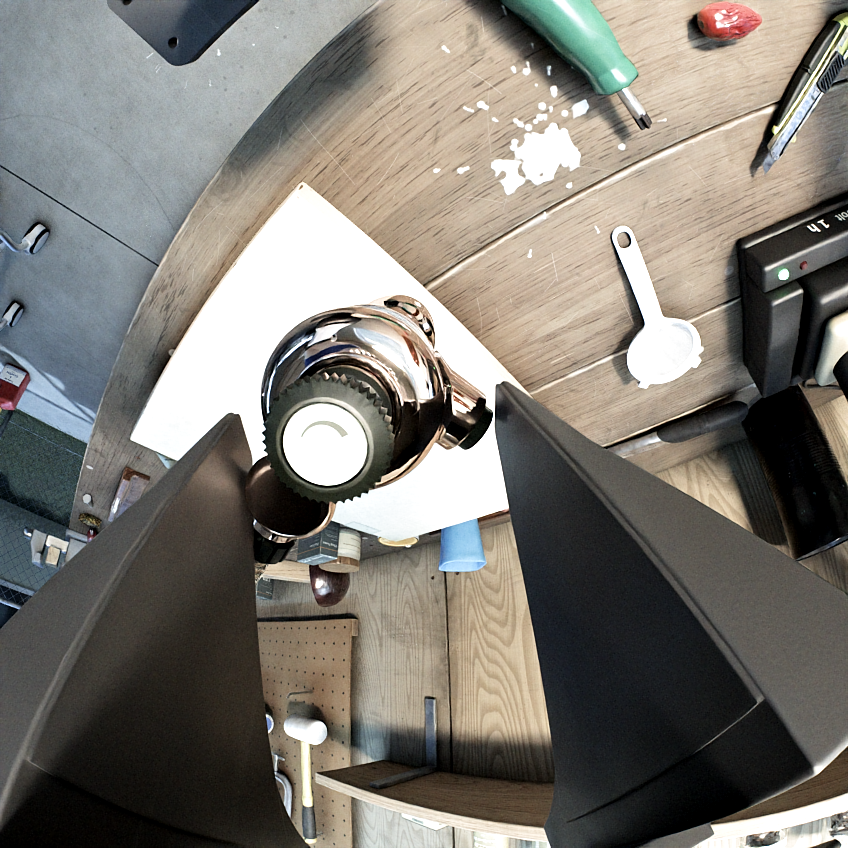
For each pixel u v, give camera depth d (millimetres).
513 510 75
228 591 60
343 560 649
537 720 488
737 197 174
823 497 266
